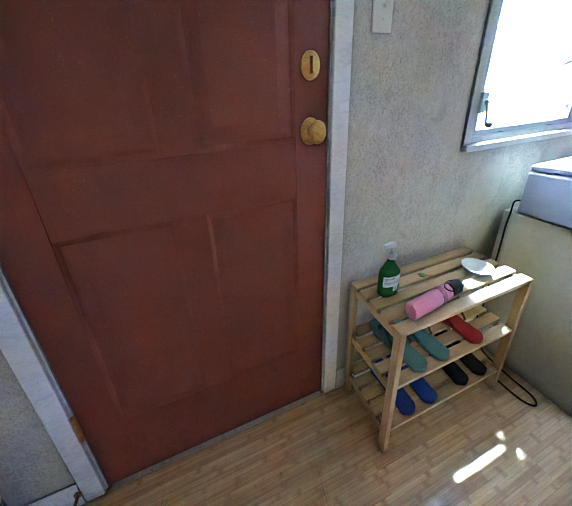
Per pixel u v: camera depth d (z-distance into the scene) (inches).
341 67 27.52
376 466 35.64
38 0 18.78
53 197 22.80
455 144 37.74
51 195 22.70
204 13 22.47
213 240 29.57
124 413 32.82
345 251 36.83
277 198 30.51
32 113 20.61
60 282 25.16
